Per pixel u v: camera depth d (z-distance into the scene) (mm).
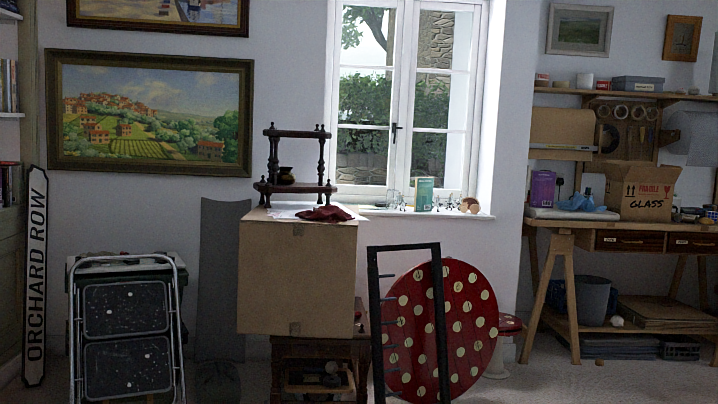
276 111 3384
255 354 3537
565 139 3936
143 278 2964
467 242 3569
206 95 3322
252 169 3415
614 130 4158
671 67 4197
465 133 3804
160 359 2831
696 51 4169
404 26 3675
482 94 3765
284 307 2729
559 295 3993
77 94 3269
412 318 2969
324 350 2820
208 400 2835
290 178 3097
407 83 3720
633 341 3803
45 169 3326
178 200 3405
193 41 3301
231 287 3365
